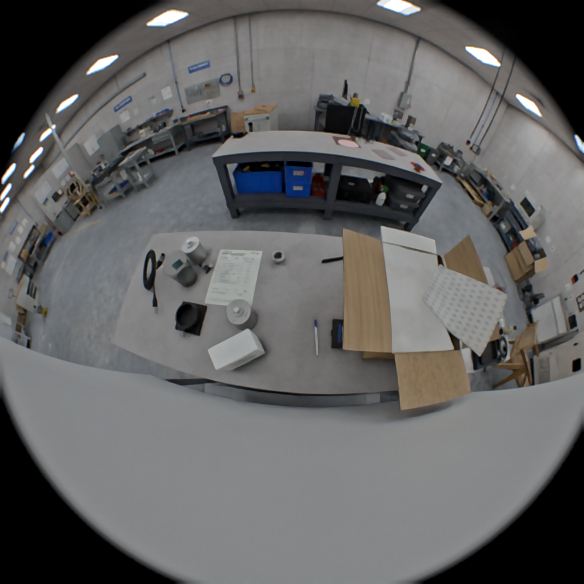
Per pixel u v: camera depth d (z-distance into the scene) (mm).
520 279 1820
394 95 2214
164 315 662
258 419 381
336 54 1527
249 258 794
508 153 1565
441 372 364
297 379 588
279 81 2265
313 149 1339
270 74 2075
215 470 128
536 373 925
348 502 87
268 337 650
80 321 1341
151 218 2162
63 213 1903
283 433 302
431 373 366
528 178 1245
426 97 1934
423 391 336
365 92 2345
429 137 2957
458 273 473
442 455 123
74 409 71
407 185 1611
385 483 107
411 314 483
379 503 75
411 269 554
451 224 2333
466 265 437
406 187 1587
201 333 642
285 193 1891
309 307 706
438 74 1172
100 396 163
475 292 390
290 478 138
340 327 660
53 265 1776
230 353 479
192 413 314
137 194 2562
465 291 434
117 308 1506
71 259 1844
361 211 1928
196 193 2374
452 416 249
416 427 260
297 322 679
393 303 493
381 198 1775
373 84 2095
